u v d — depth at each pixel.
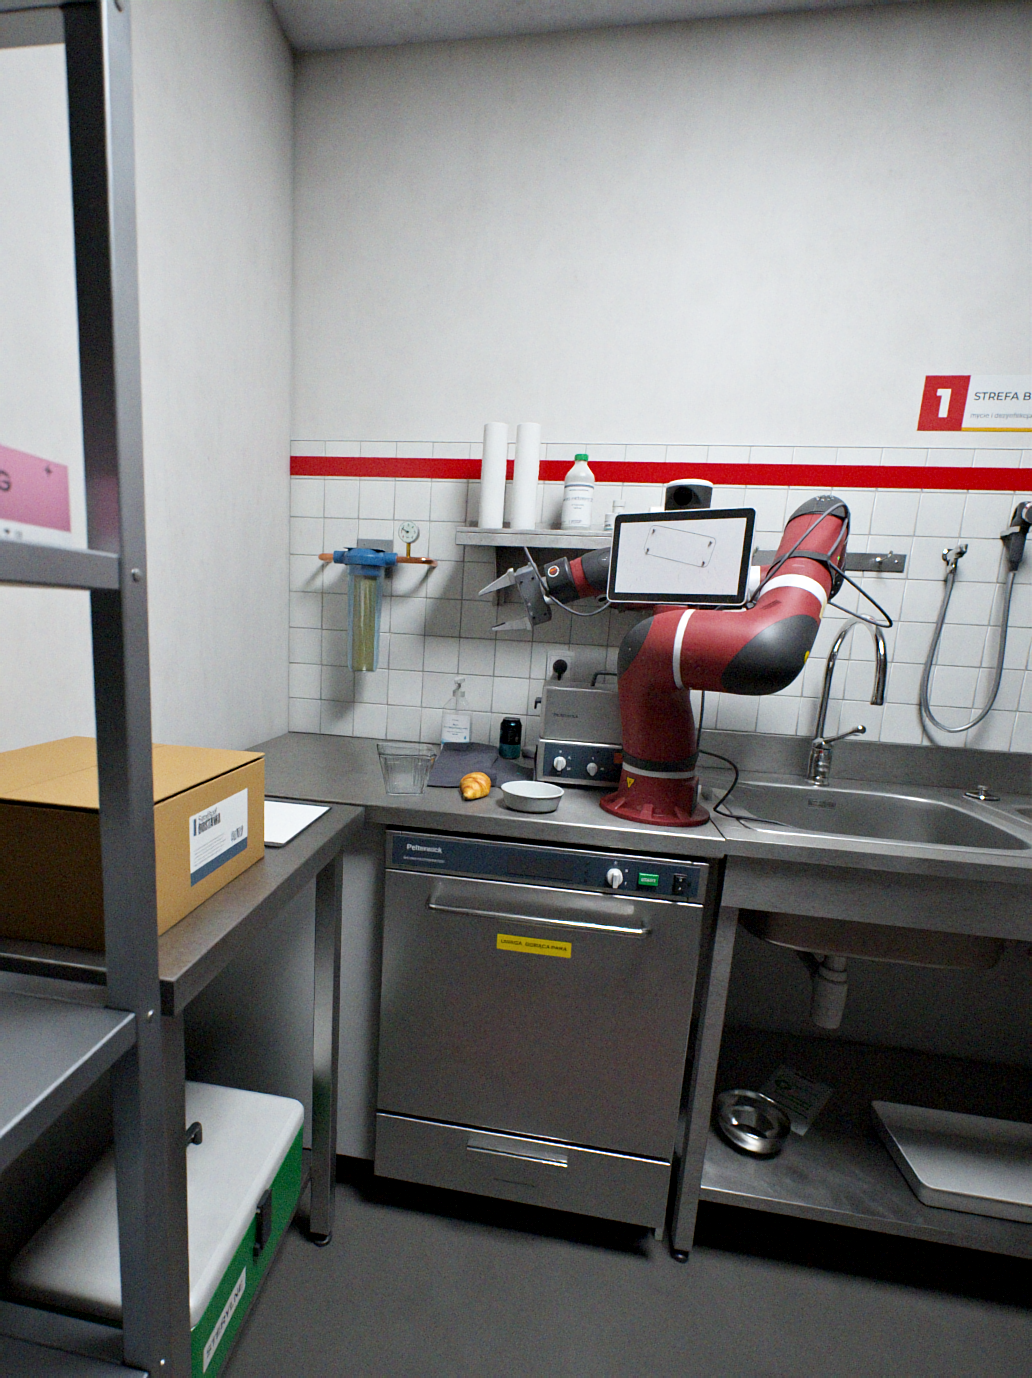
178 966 0.648
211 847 0.797
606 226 1.597
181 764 0.832
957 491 1.562
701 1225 1.429
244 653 1.639
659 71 1.526
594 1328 1.207
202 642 1.443
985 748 1.645
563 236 1.616
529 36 1.557
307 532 1.836
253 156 1.491
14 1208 1.034
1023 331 1.495
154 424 1.220
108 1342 0.664
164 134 1.182
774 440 1.614
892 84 1.459
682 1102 1.541
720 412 1.624
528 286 1.647
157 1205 0.627
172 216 1.223
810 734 1.707
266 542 1.709
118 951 0.566
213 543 1.455
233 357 1.475
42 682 1.004
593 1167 1.307
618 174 1.574
